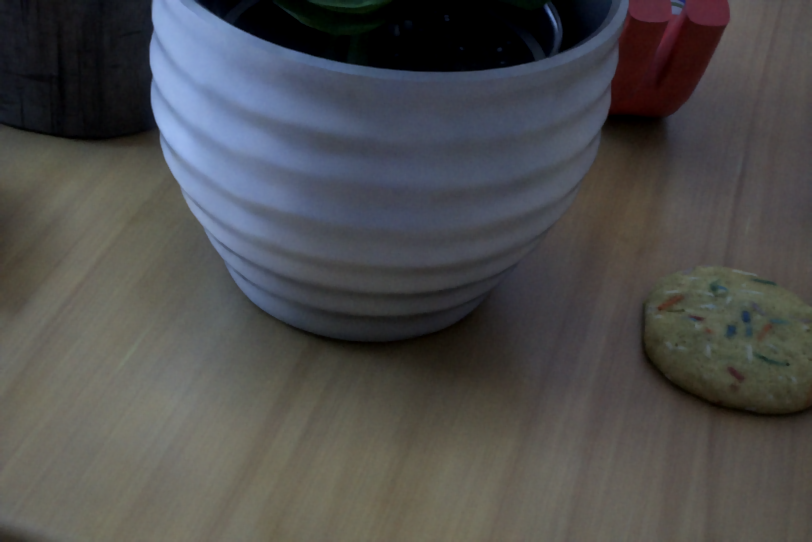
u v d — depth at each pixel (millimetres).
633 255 560
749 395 490
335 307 478
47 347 483
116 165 571
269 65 415
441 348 504
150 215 547
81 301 503
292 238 448
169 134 462
